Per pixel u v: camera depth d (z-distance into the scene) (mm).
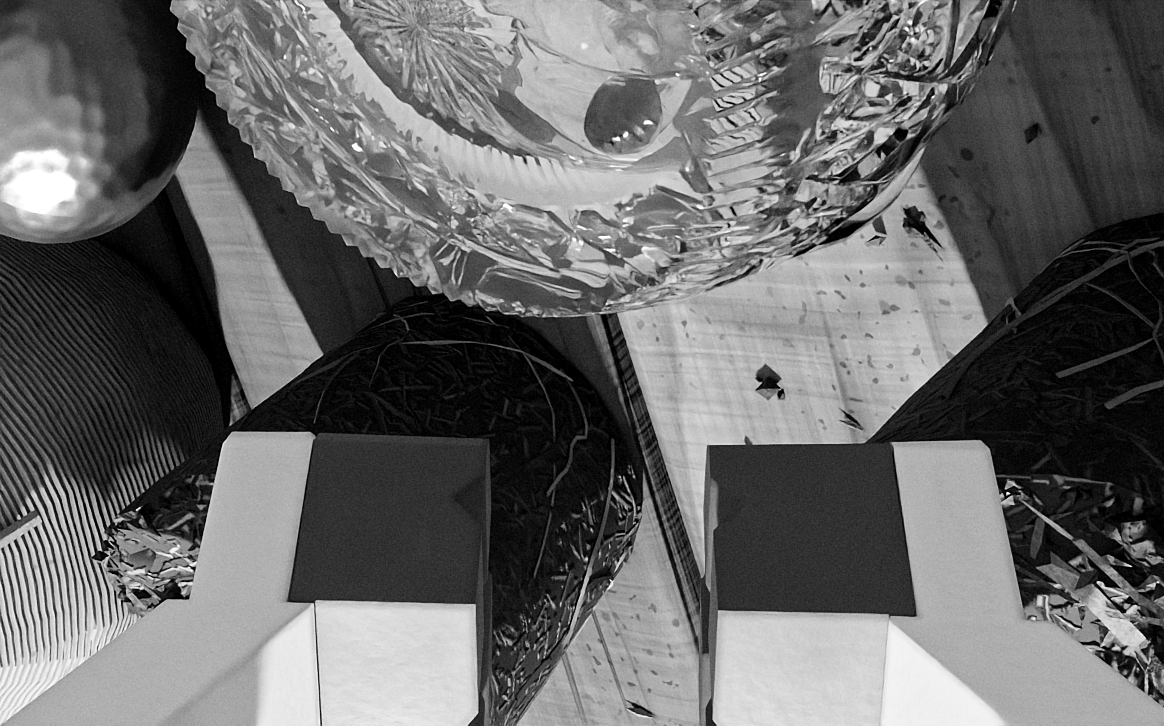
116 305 412
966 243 321
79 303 408
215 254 416
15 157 366
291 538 137
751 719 133
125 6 368
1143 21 290
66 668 410
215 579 134
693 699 400
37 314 404
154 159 374
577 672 414
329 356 383
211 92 396
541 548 363
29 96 363
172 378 415
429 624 133
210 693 127
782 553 133
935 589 130
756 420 360
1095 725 120
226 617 132
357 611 133
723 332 355
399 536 137
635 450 381
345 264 397
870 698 131
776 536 135
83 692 127
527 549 361
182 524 360
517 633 358
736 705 133
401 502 139
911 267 328
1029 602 273
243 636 130
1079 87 299
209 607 133
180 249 427
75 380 401
